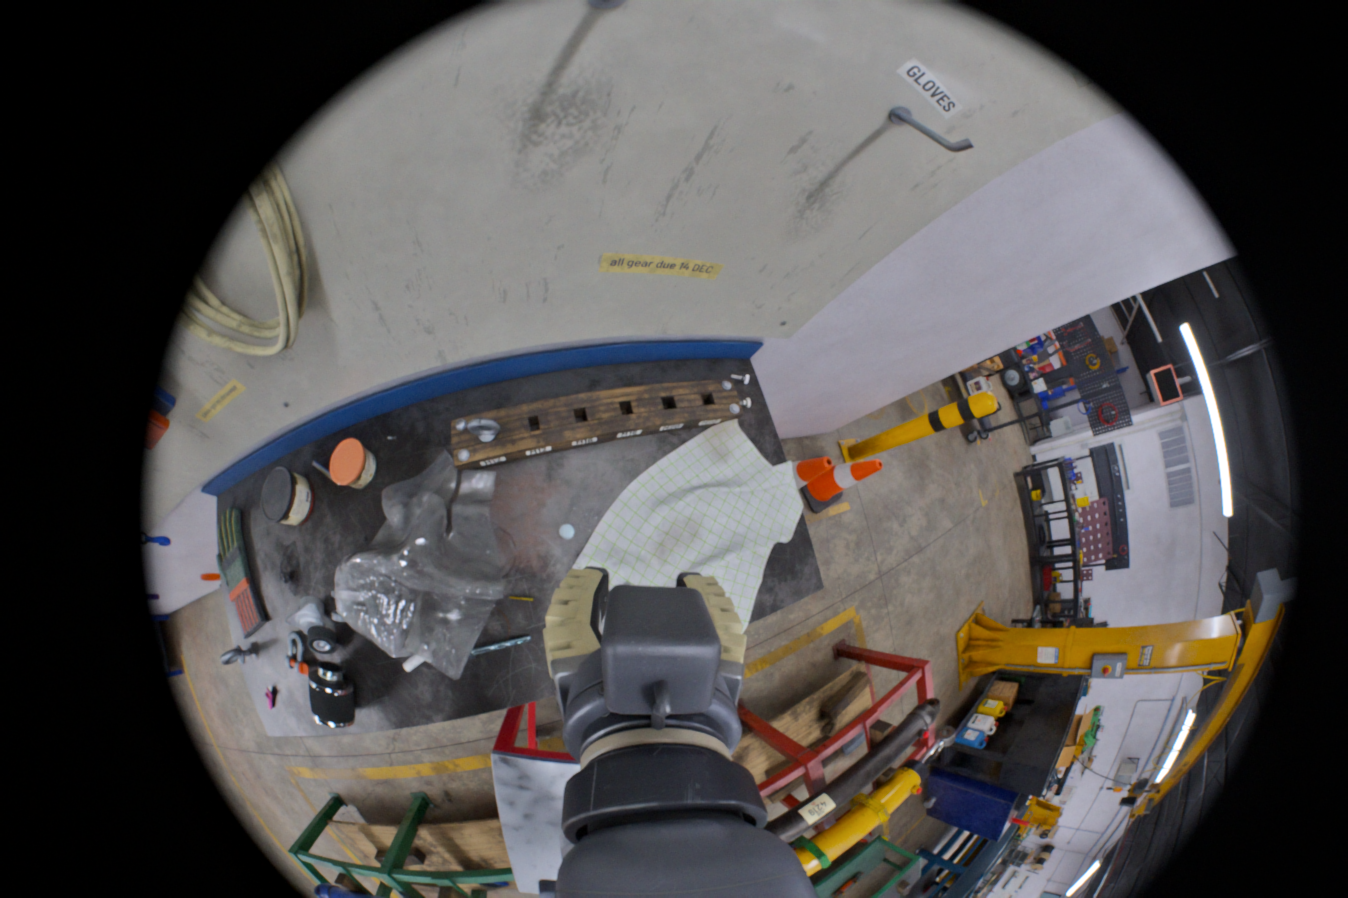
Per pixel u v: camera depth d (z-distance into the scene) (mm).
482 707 366
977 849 1826
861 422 2113
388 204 74
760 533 621
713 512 590
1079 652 1379
